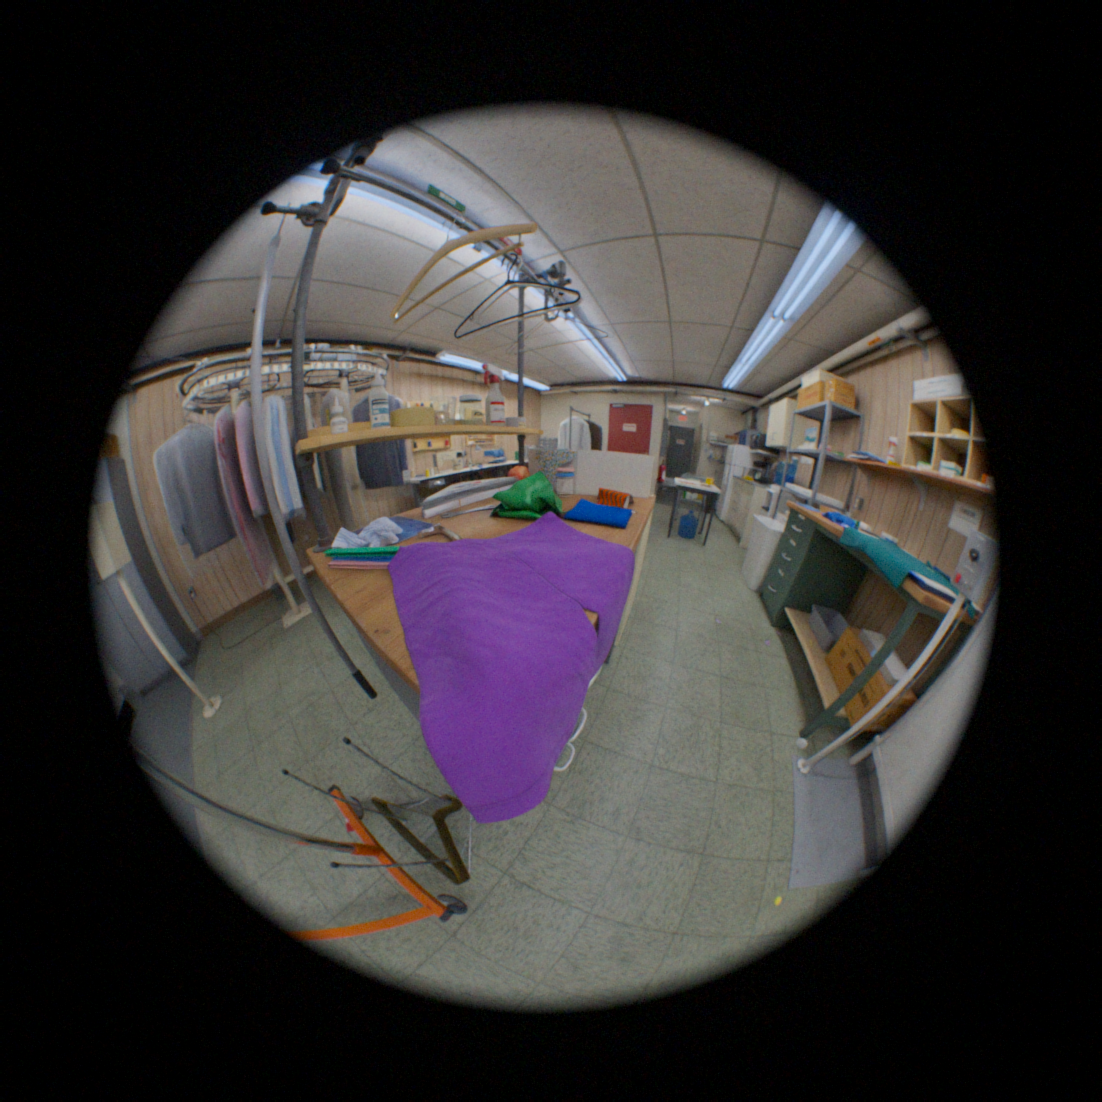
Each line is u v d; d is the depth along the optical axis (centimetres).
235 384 50.1
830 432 113.9
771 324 84.4
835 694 53.3
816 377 91.3
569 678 17.9
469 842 42.7
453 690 13.7
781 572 130.5
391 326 139.4
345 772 54.2
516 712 13.4
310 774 46.6
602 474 74.6
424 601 22.9
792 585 112.9
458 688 13.7
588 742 80.7
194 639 65.4
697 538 287.5
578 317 160.1
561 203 36.7
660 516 373.9
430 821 47.4
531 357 281.1
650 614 154.8
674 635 134.9
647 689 102.4
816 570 99.3
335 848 16.2
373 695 53.1
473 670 14.5
